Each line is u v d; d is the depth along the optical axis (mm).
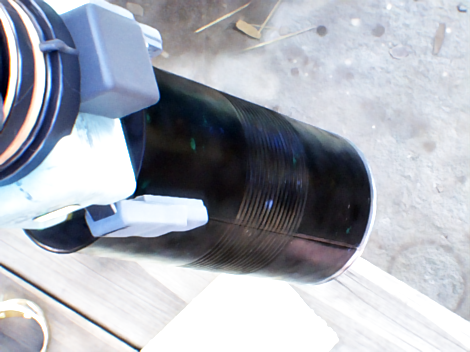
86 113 338
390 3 2082
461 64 2057
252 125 506
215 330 830
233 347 828
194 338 827
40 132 313
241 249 512
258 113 523
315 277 588
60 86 311
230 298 839
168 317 838
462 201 1966
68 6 349
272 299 842
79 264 844
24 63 297
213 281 847
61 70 311
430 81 2038
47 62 310
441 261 1924
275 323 837
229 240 500
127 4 2014
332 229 559
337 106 1999
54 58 312
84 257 846
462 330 862
